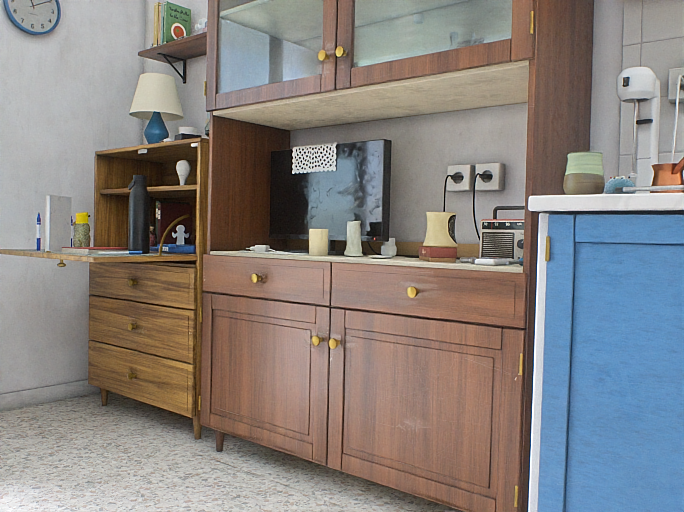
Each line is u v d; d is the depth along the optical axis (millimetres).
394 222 2241
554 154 1599
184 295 2372
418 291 1677
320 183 2228
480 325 1570
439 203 2124
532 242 1513
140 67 3196
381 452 1767
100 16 3018
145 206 2331
